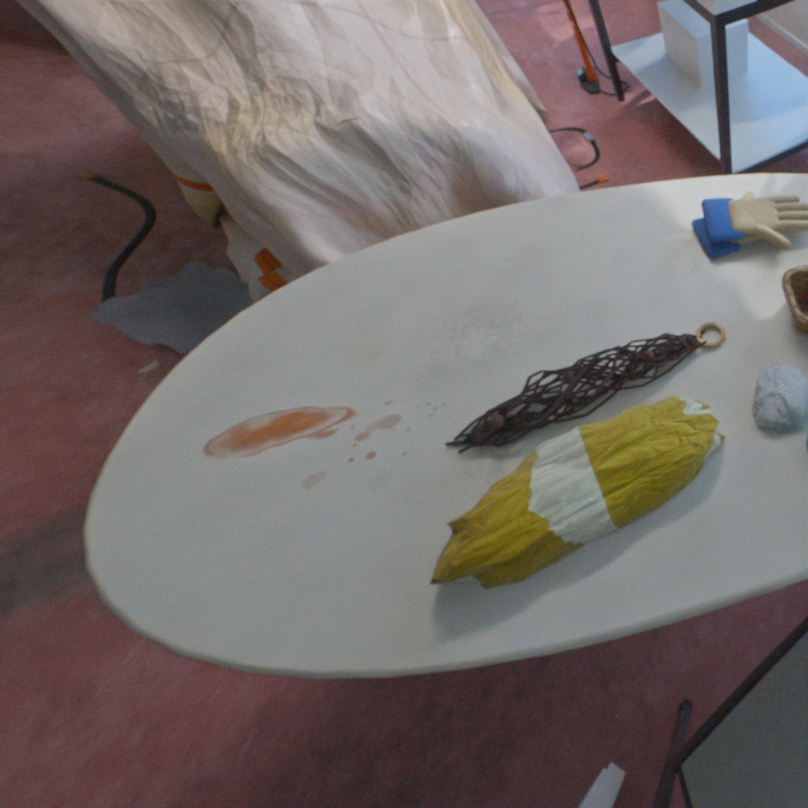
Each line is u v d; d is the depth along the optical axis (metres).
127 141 2.115
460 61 1.350
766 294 0.852
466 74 1.328
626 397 0.725
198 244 1.837
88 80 2.306
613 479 0.605
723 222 0.899
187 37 1.219
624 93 2.541
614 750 1.053
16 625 1.226
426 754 1.065
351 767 1.063
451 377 0.745
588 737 1.064
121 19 1.212
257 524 0.634
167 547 0.625
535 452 0.636
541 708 1.090
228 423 0.707
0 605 1.248
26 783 1.093
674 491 0.628
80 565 1.281
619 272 0.879
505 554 0.561
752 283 0.868
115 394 1.518
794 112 2.066
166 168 2.044
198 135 1.141
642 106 2.481
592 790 0.925
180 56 1.202
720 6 1.346
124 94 1.224
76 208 1.908
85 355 1.587
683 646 1.138
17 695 1.162
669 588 0.579
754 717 0.755
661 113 2.452
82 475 1.395
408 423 0.703
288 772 1.067
